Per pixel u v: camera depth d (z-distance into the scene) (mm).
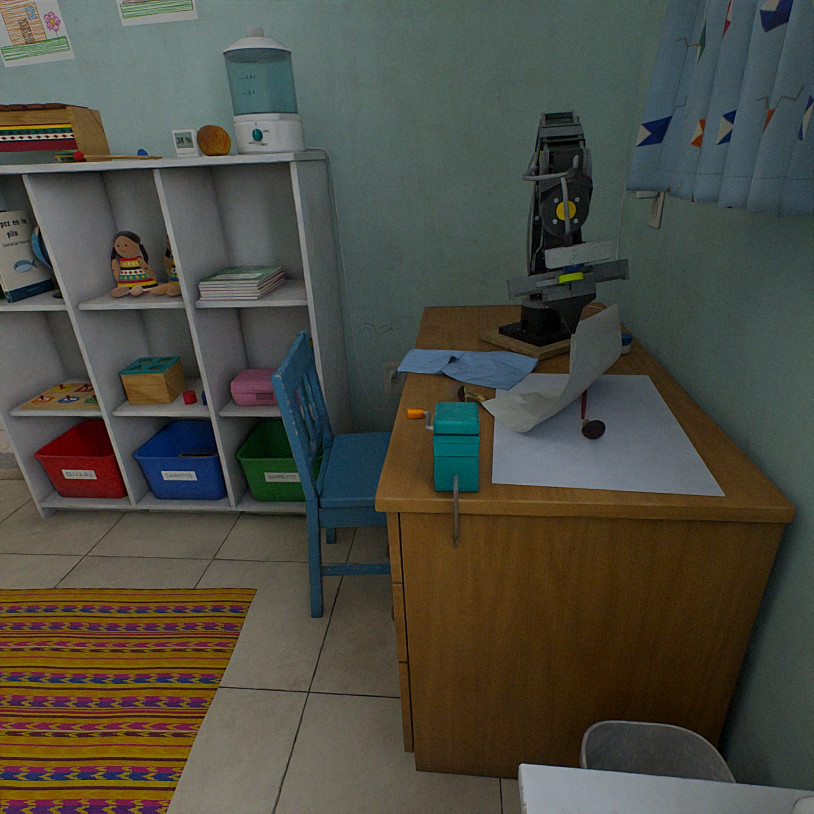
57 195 1393
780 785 749
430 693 898
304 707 1123
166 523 1728
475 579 781
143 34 1420
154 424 1815
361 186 1522
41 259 1489
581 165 783
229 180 1534
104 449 1953
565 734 905
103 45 1441
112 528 1719
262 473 1634
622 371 1085
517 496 709
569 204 745
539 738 917
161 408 1598
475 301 1630
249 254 1620
